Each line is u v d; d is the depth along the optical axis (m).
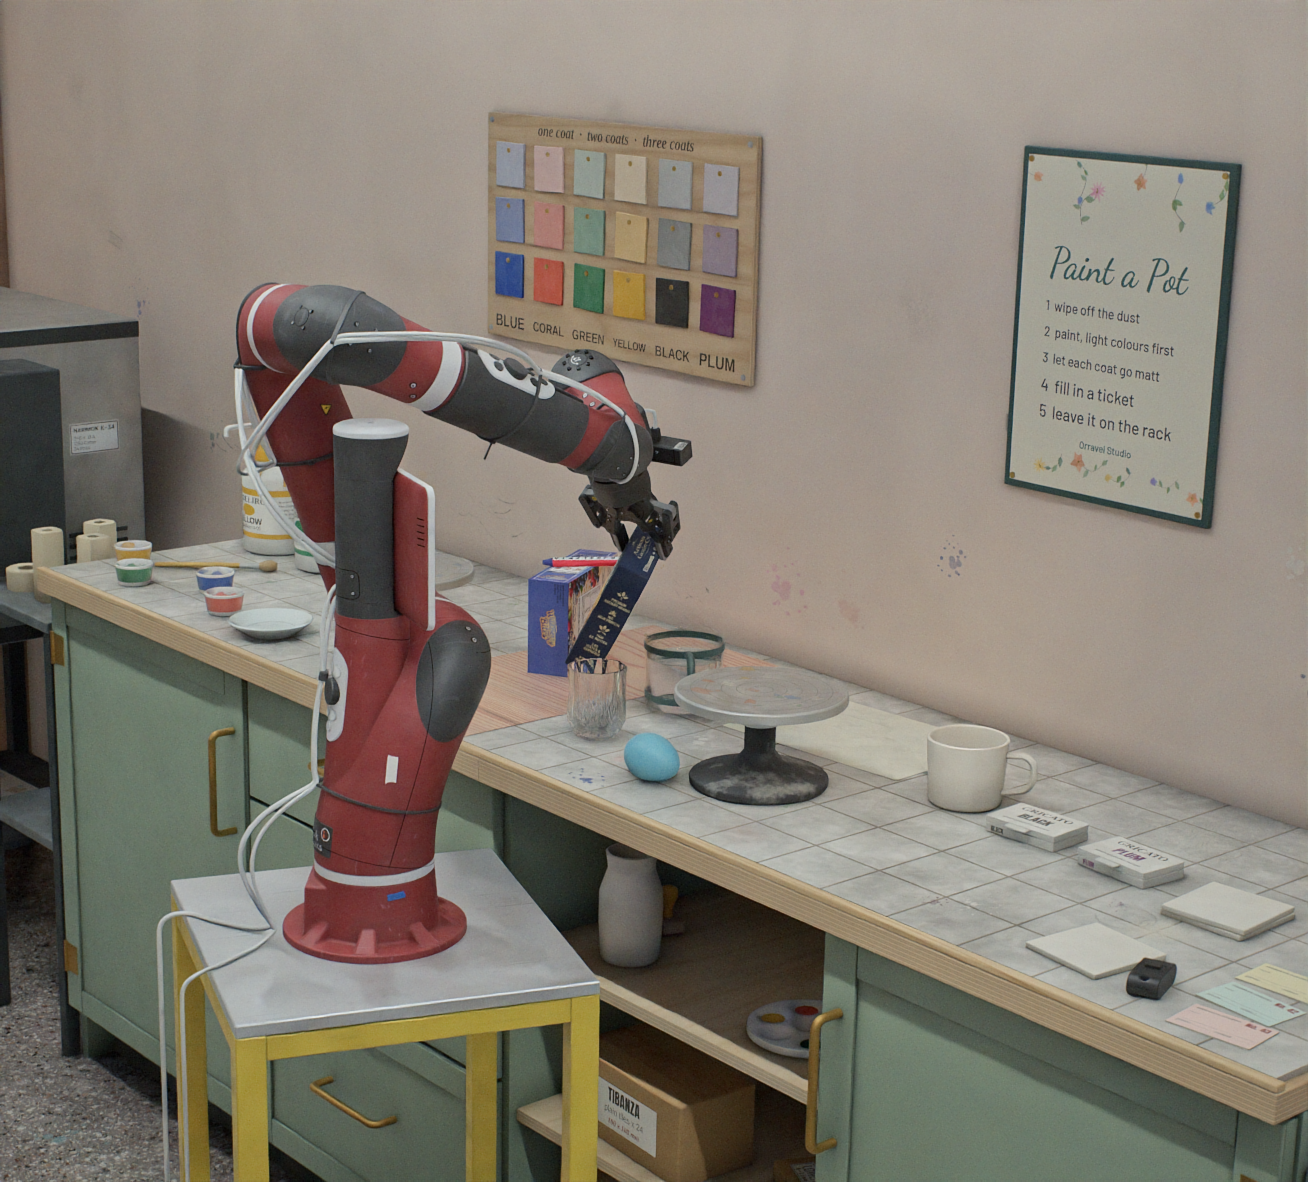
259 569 3.946
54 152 4.938
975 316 3.107
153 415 4.792
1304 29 2.675
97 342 4.463
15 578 4.151
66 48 4.832
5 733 5.405
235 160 4.413
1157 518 2.934
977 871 2.679
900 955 2.518
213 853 3.671
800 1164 3.020
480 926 2.807
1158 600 2.952
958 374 3.145
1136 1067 2.321
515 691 3.305
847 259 3.266
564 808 2.927
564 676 3.377
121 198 4.756
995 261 3.067
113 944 3.980
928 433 3.201
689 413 3.561
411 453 4.126
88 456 4.501
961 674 3.223
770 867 2.677
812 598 3.421
